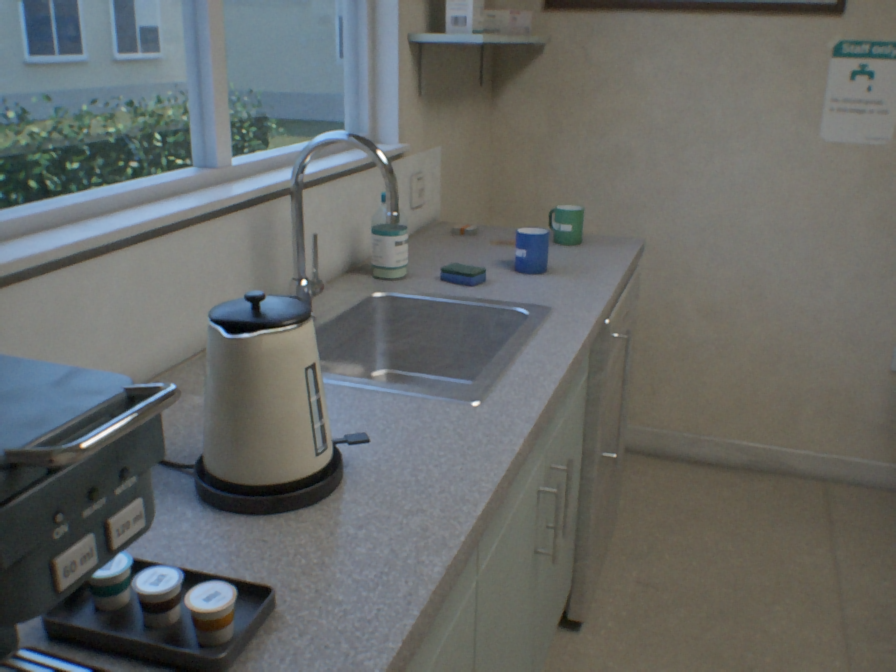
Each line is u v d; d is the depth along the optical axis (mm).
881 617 2270
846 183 2684
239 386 959
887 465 2896
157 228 1310
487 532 1218
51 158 6151
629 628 2220
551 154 2962
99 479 541
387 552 921
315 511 998
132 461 570
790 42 2615
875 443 2898
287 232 1731
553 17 2821
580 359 1566
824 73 2611
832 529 2685
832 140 2659
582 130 2903
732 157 2772
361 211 2056
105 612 809
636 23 2744
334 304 1759
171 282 1391
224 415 976
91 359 1235
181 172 1543
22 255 1066
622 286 2035
